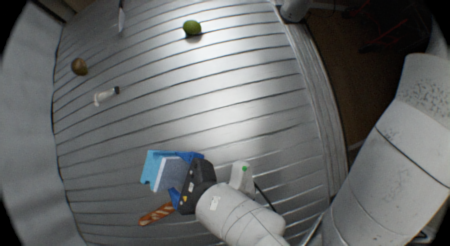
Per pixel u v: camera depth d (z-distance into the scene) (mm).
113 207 494
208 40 521
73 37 535
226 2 529
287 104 510
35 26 311
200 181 238
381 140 54
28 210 241
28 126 352
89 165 501
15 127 270
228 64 516
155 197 497
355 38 1472
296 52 506
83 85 517
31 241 181
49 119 501
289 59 522
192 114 510
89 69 520
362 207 56
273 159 502
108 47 533
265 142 504
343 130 508
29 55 324
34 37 333
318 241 117
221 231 170
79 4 705
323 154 494
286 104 510
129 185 498
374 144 59
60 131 514
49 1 440
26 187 273
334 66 1450
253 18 525
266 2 537
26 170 298
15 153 250
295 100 510
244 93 512
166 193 509
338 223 71
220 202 188
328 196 487
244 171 228
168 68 516
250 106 510
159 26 525
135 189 498
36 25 317
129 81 515
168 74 515
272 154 503
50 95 504
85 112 511
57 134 507
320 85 487
